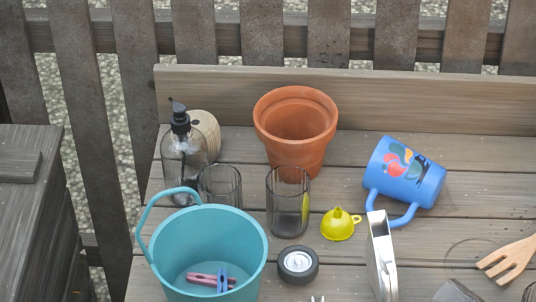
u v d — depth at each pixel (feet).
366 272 4.717
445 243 4.833
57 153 5.320
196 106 5.369
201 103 5.351
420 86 5.152
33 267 5.107
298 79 5.181
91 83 5.800
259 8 5.328
